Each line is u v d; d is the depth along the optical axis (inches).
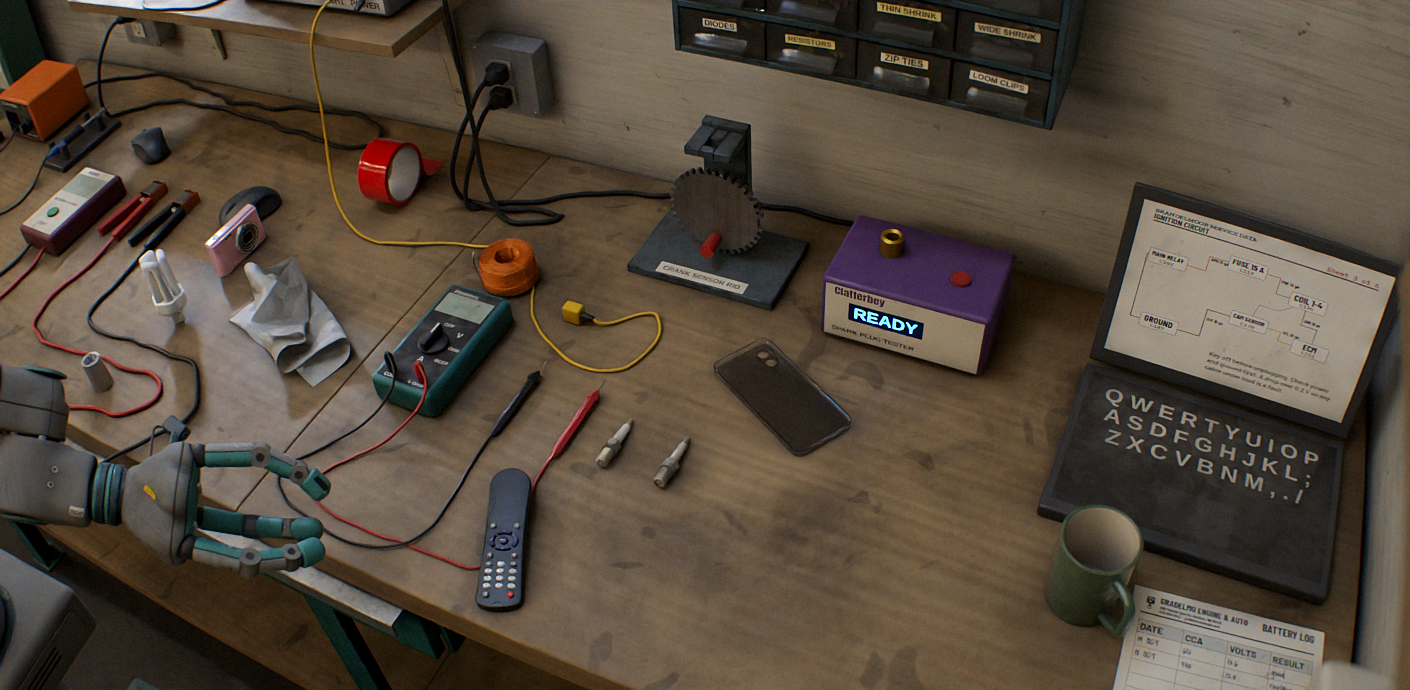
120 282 57.83
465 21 60.67
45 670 41.36
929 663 40.15
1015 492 45.66
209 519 40.96
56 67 70.30
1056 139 50.21
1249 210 47.89
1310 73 42.10
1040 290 54.50
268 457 39.72
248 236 58.67
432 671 67.78
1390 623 36.34
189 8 57.05
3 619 40.90
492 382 51.34
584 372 51.59
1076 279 55.04
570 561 44.09
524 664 68.10
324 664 68.10
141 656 79.88
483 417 49.79
